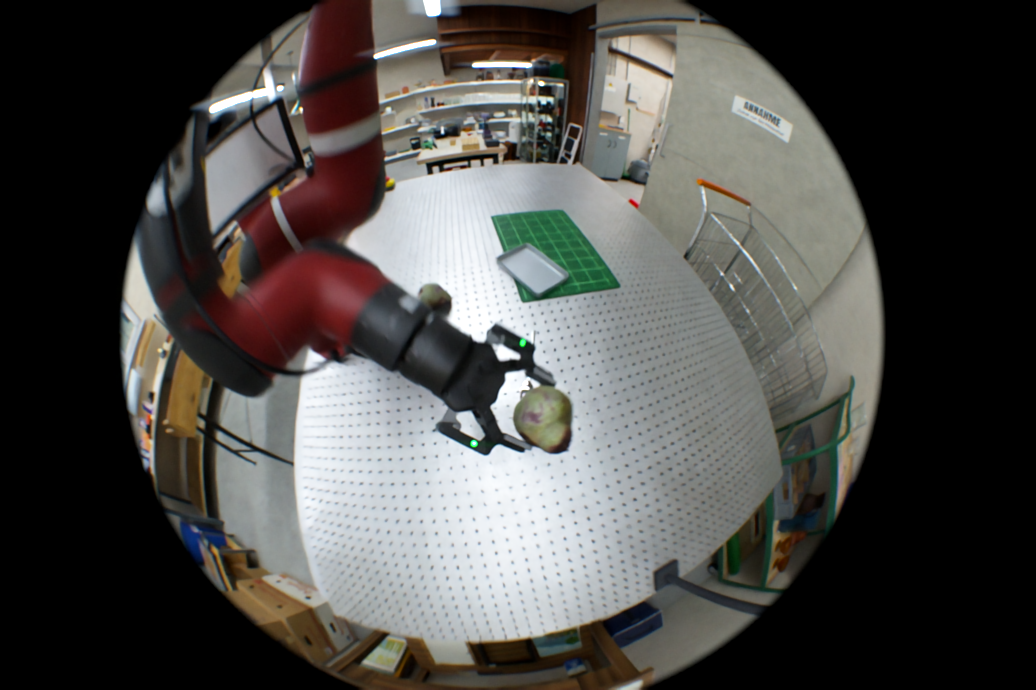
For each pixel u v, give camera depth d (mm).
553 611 194
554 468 360
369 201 276
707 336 491
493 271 619
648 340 496
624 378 445
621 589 203
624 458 358
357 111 140
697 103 507
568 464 362
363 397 434
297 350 150
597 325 518
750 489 246
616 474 343
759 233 543
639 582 204
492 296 570
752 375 411
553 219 765
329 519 280
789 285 472
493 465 367
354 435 388
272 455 742
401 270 640
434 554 271
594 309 543
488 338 256
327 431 387
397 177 3087
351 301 173
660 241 722
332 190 219
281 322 126
